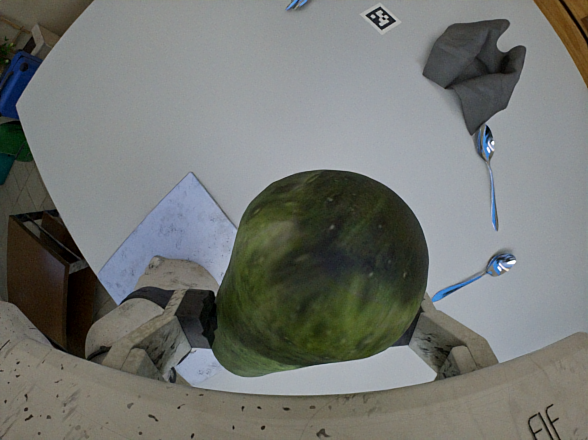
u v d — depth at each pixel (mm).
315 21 385
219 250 430
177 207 424
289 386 470
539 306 434
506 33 361
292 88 403
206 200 421
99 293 1412
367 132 408
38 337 135
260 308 54
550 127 383
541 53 359
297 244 51
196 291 93
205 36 394
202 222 426
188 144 420
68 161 431
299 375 466
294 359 67
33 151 431
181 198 422
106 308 1424
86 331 1280
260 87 405
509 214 413
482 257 425
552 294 429
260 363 87
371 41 386
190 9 386
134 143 423
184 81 406
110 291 451
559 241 413
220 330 95
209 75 404
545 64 362
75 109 417
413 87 394
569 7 293
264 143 416
